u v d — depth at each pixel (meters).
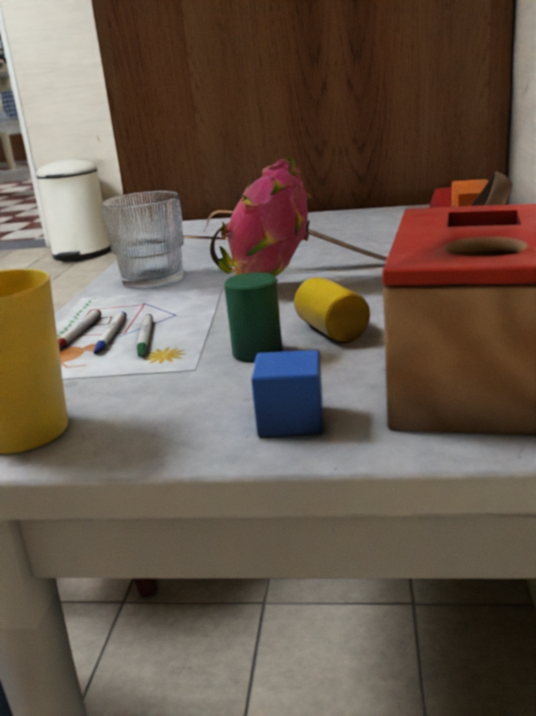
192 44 1.015
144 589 1.011
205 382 0.515
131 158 1.088
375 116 1.026
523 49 0.919
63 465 0.423
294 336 0.585
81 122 3.016
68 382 0.538
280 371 0.421
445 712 0.801
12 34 2.907
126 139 1.077
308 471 0.392
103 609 1.006
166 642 0.937
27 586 0.485
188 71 1.030
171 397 0.497
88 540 0.474
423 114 1.018
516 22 0.952
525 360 0.388
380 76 1.005
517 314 0.379
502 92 0.996
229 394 0.493
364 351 0.542
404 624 0.928
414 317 0.393
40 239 3.434
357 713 0.810
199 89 1.038
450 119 1.017
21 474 0.417
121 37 1.022
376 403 0.460
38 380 0.431
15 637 0.500
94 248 2.968
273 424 0.427
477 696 0.816
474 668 0.853
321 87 1.019
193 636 0.942
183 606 0.997
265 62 1.014
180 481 0.398
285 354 0.445
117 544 0.473
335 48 0.997
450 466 0.384
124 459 0.423
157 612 0.990
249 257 0.667
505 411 0.402
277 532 0.455
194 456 0.418
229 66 1.021
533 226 0.444
